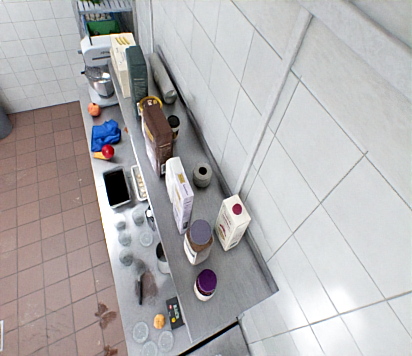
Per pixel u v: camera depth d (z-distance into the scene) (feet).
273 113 2.099
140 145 3.691
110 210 4.948
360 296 1.692
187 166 3.595
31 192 8.156
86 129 5.965
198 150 3.780
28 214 7.757
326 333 2.129
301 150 1.890
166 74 4.274
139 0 5.583
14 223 7.556
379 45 1.164
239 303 2.706
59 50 8.931
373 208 1.448
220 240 3.012
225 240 2.864
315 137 1.731
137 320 4.008
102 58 5.662
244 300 2.728
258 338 3.643
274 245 2.594
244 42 2.246
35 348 6.039
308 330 2.374
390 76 1.151
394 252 1.392
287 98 1.899
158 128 2.876
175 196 2.709
